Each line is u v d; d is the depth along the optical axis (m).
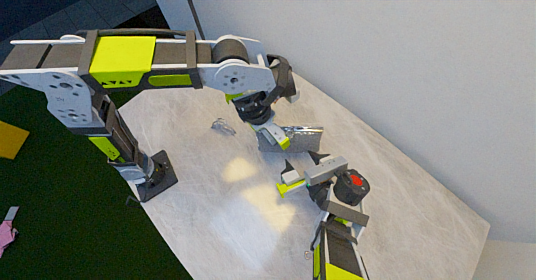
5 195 1.287
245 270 0.455
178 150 0.594
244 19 0.770
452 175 0.522
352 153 0.586
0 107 1.700
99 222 1.217
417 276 0.438
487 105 0.340
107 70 0.166
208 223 0.503
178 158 0.582
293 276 0.449
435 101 0.425
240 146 0.598
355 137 0.610
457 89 0.367
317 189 0.358
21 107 1.689
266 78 0.238
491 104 0.333
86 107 0.199
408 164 0.569
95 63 0.165
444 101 0.407
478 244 0.463
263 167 0.569
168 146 0.600
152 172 0.485
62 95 0.174
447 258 0.452
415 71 0.416
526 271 0.405
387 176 0.554
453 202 0.516
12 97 1.757
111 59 0.173
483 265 0.513
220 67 0.208
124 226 1.210
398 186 0.540
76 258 1.113
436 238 0.475
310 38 0.595
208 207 0.521
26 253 1.112
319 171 0.314
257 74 0.227
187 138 0.611
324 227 0.257
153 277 1.084
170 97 0.686
